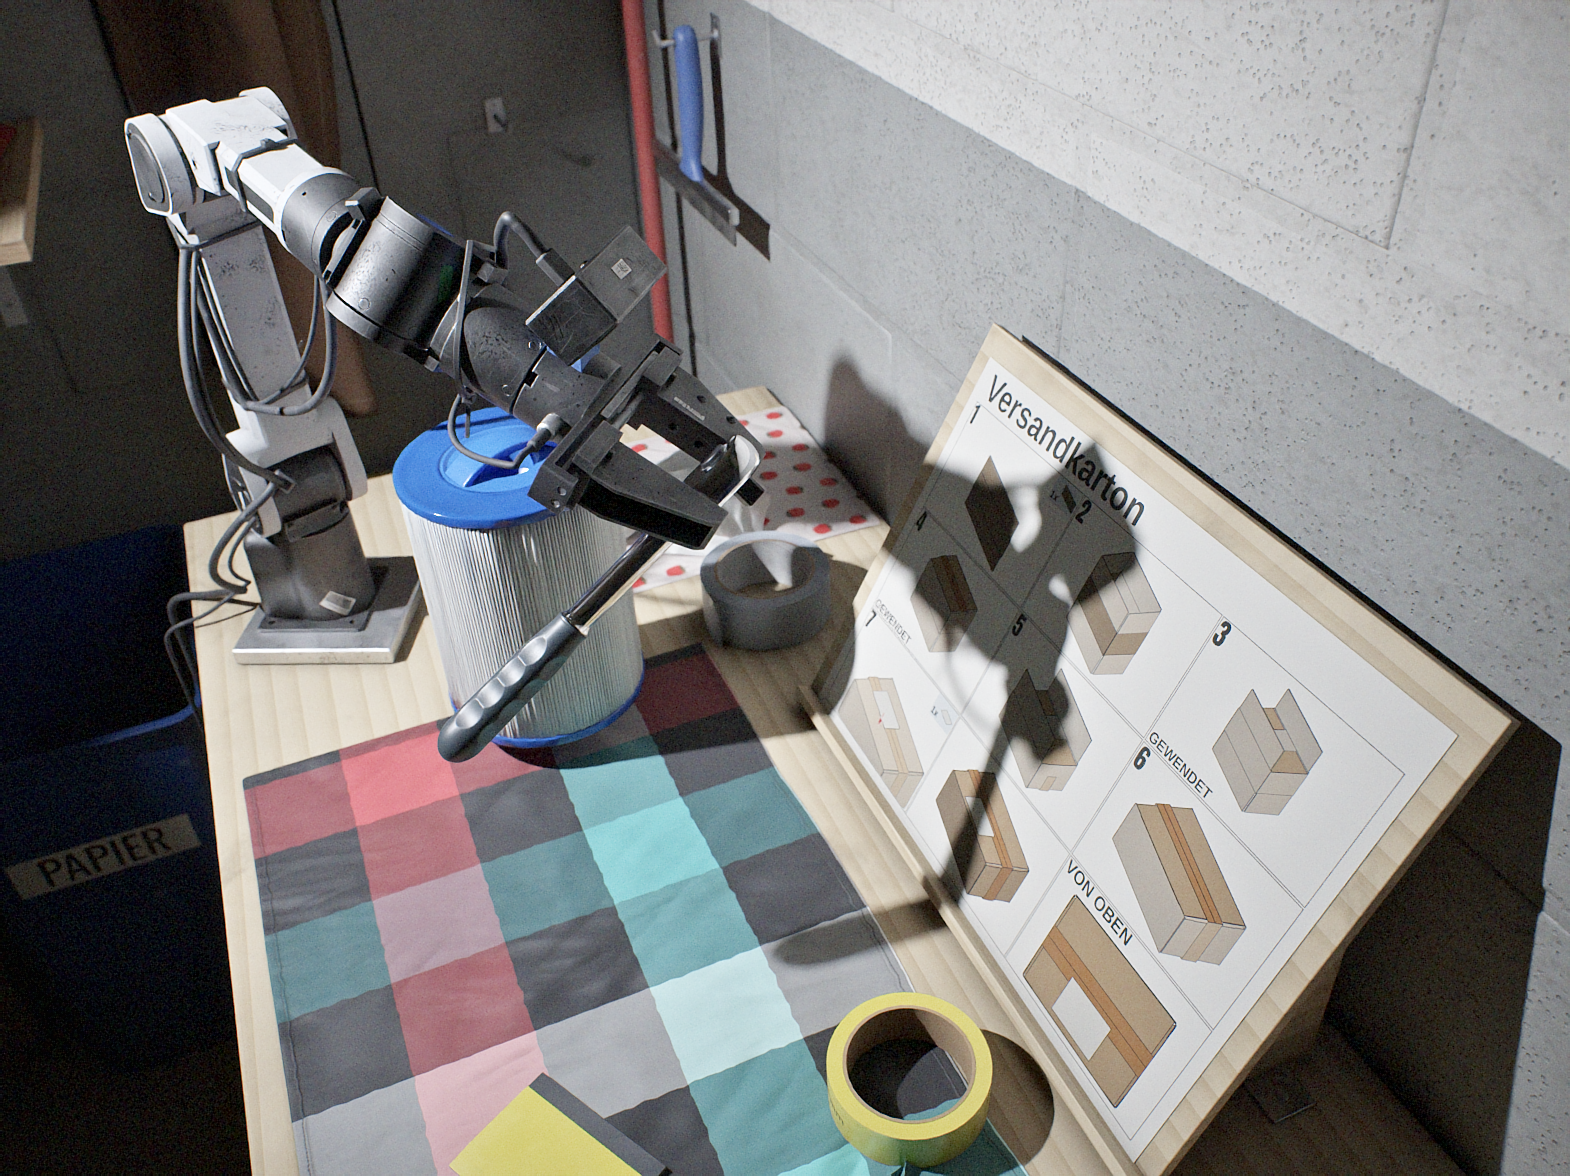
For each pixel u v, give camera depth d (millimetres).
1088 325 848
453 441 722
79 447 1651
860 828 935
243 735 1038
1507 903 645
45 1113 1669
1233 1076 674
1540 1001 642
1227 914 689
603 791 973
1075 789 790
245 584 1152
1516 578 586
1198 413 766
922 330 1074
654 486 709
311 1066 797
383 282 705
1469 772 594
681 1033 806
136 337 1607
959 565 909
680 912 881
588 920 878
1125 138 763
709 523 712
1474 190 553
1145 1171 711
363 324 710
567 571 896
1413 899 707
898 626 956
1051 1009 782
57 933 1525
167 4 1403
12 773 1380
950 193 969
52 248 1517
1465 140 550
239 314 964
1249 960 675
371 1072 793
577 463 692
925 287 1048
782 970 840
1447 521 614
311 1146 756
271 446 1024
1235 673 706
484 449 895
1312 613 673
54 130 1454
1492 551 595
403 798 975
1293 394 688
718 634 1093
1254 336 704
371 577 1144
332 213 732
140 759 1434
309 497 1055
